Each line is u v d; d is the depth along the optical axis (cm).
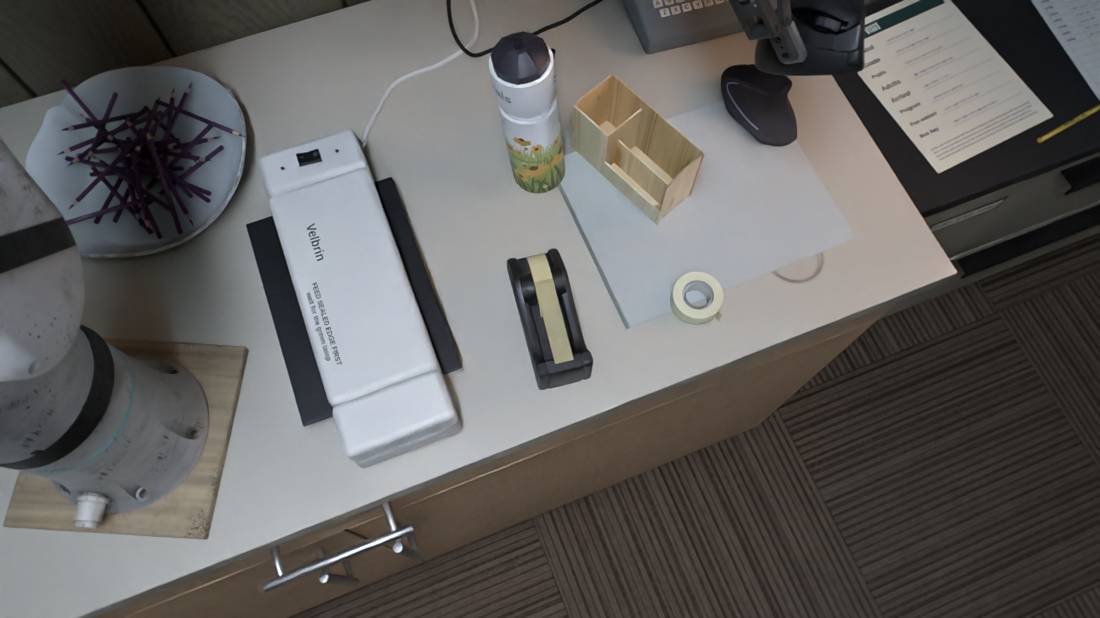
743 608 158.4
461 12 99.8
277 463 78.4
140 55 94.7
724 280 86.4
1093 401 175.7
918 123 113.9
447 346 79.0
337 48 97.4
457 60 97.0
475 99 94.9
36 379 54.9
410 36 98.3
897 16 121.2
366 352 75.0
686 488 167.0
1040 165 111.6
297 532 76.4
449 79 96.0
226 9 93.5
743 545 162.9
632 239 88.1
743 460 169.4
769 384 118.0
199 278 85.6
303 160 81.9
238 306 84.5
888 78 116.8
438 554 150.0
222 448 77.7
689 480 167.7
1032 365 178.6
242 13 94.9
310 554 98.1
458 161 91.7
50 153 86.5
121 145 87.2
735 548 162.6
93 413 61.6
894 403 174.7
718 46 98.5
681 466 168.7
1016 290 185.5
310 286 77.4
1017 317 182.9
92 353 62.1
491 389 81.6
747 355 83.6
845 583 160.5
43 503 75.4
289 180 81.8
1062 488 168.4
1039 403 175.3
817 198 90.4
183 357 81.1
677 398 99.3
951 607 159.1
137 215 85.4
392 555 127.0
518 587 159.1
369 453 72.9
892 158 111.6
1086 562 162.8
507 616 157.0
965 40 119.7
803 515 165.4
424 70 95.8
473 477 93.9
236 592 102.1
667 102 95.3
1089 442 172.2
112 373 63.6
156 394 71.8
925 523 165.2
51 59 90.4
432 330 79.6
